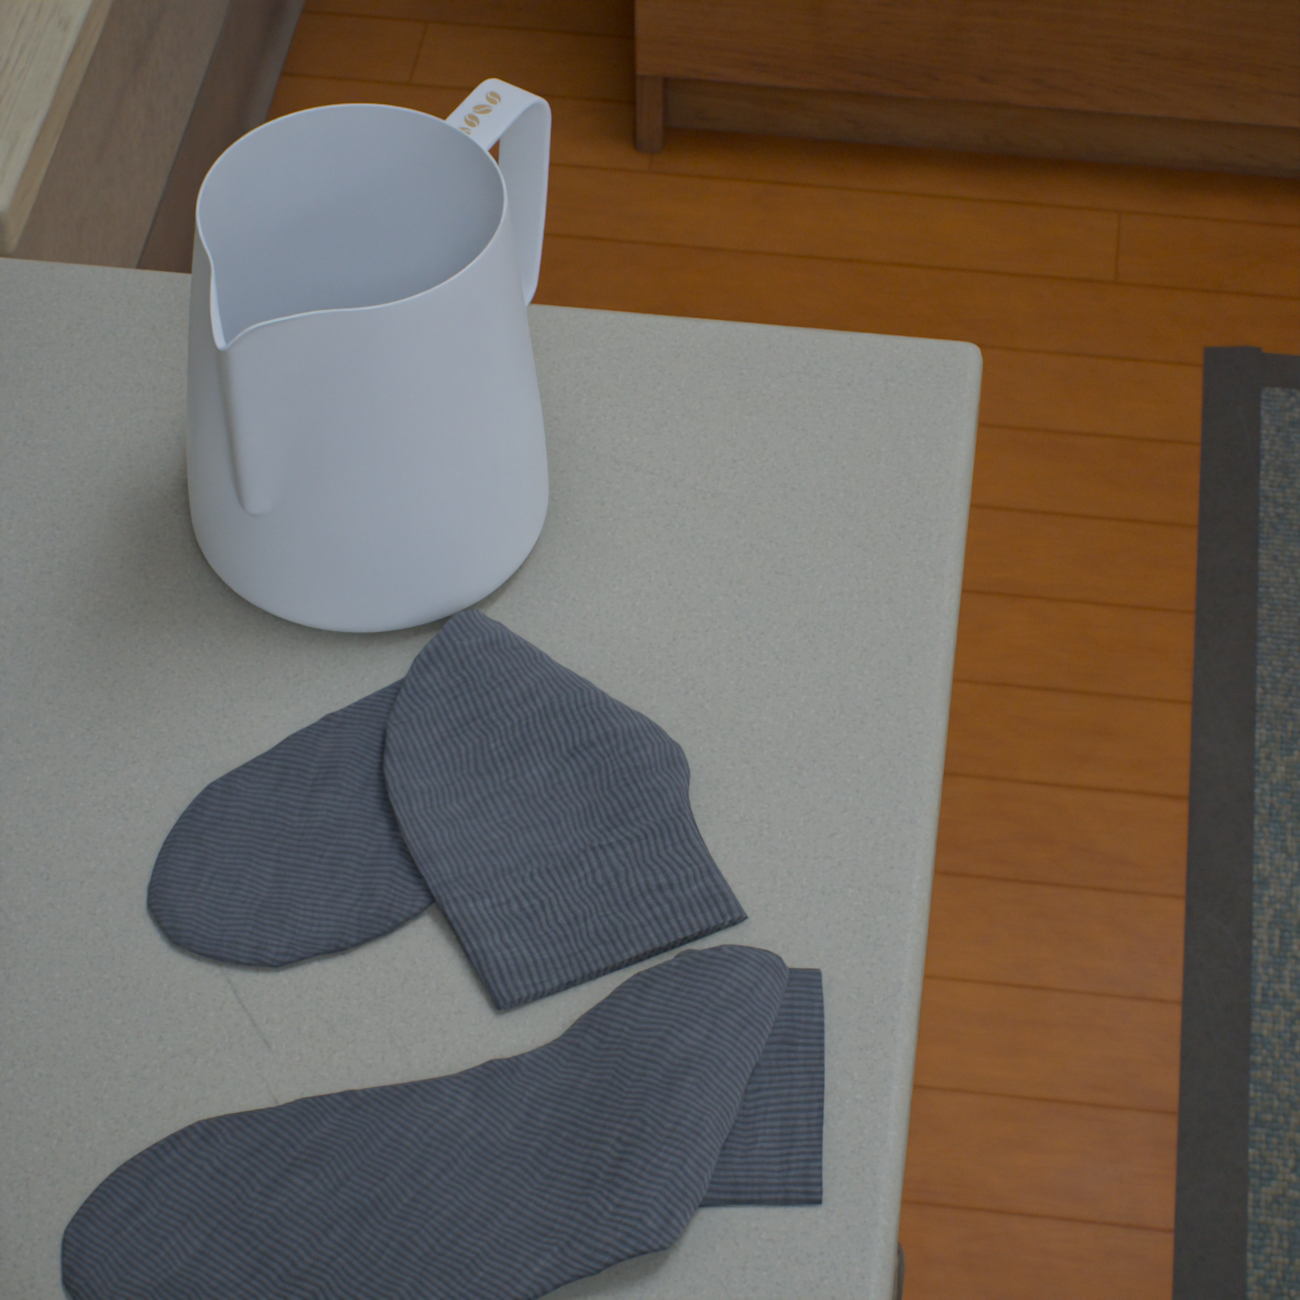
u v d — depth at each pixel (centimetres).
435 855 83.6
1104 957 197.1
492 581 89.7
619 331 97.6
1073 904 199.8
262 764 86.1
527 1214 76.9
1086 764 207.1
